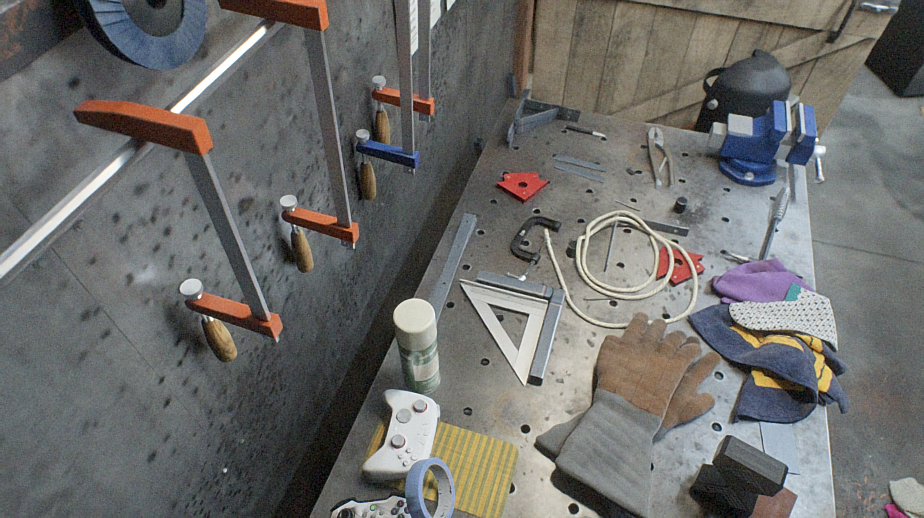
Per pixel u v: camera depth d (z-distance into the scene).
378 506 0.844
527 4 1.902
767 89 1.568
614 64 2.065
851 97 3.120
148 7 0.447
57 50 0.438
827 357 1.045
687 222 1.274
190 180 0.611
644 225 1.240
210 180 0.449
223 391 0.765
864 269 2.340
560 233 1.255
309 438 1.081
